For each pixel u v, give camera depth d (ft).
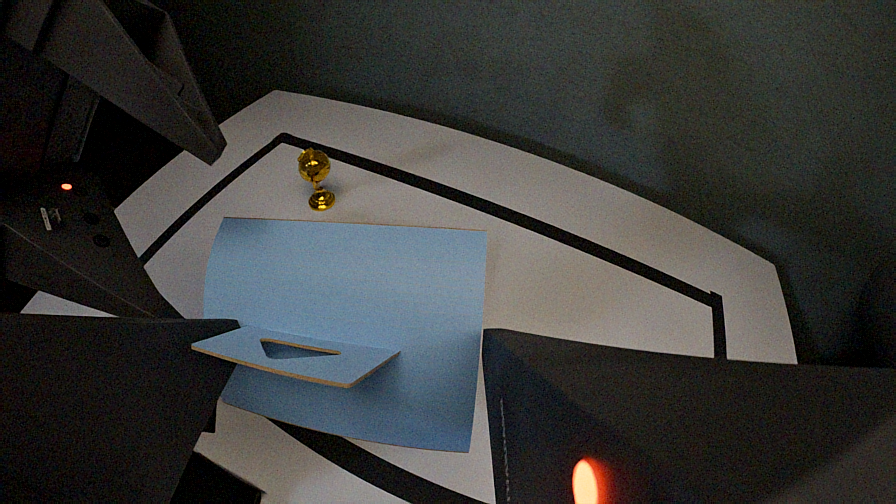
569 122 2.318
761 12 1.098
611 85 1.975
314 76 2.965
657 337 1.274
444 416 0.315
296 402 0.327
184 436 0.190
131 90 0.184
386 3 2.171
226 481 0.718
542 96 2.270
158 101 0.202
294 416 0.336
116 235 0.303
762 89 1.401
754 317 1.368
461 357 0.312
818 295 1.960
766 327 1.325
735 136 1.718
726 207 2.086
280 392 0.326
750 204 1.947
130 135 6.963
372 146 1.969
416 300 0.321
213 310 0.328
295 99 2.378
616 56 1.817
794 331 2.343
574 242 1.596
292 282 0.329
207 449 0.805
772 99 1.396
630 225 1.729
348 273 0.330
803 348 2.383
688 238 1.723
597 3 1.623
